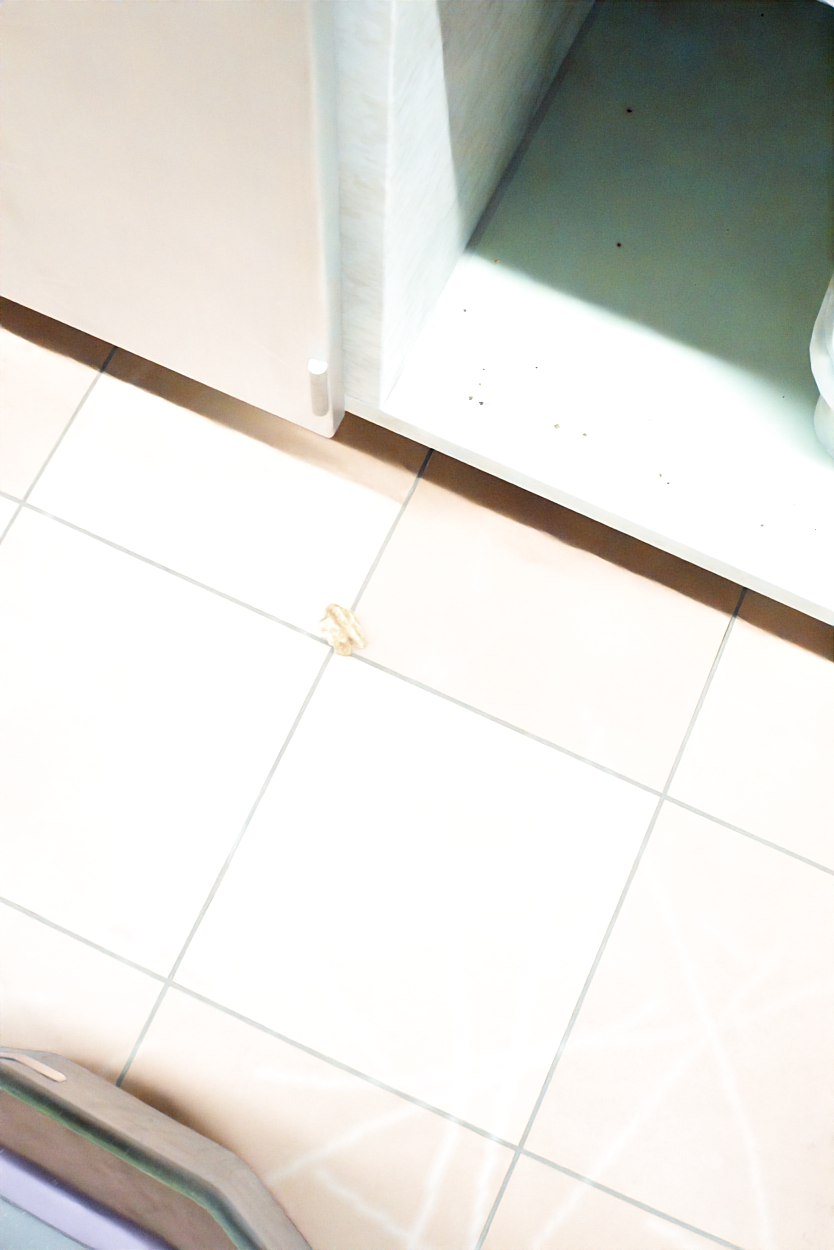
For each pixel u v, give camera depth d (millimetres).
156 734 699
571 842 692
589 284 658
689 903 685
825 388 555
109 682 706
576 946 675
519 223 667
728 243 669
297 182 440
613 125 688
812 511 625
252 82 398
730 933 681
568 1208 636
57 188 520
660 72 701
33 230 566
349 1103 647
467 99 513
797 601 621
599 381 641
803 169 686
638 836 694
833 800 705
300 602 725
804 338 654
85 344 767
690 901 685
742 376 646
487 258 659
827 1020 669
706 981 673
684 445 633
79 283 598
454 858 686
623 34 707
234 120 422
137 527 734
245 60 390
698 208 675
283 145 423
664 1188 641
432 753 703
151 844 681
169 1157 514
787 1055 663
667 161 683
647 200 675
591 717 713
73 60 429
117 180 493
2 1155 397
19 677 705
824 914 686
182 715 703
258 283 521
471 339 645
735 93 699
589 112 690
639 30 709
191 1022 655
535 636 725
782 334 654
